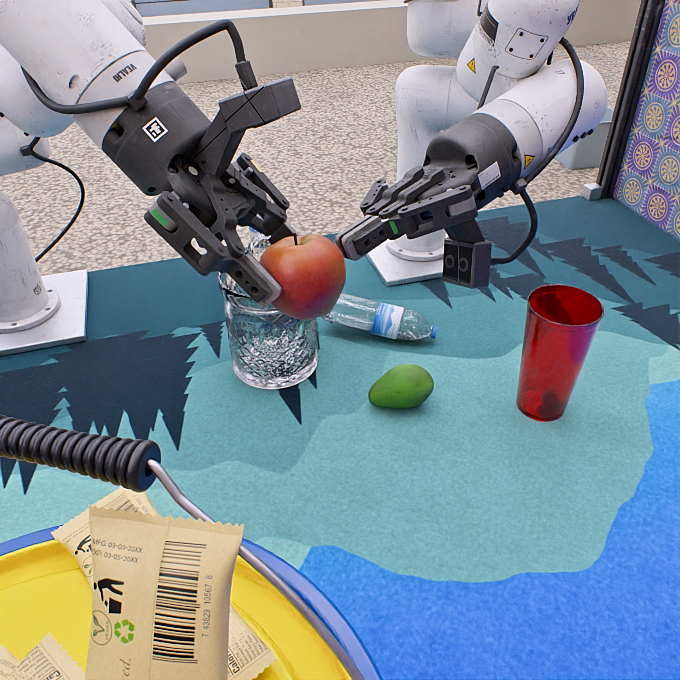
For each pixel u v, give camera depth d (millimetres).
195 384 867
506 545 659
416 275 1066
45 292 987
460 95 934
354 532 674
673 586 620
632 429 791
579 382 864
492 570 636
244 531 676
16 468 749
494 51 565
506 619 595
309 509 698
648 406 824
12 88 488
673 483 722
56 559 403
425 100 947
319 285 457
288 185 3236
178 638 220
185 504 228
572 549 654
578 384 860
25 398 848
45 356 920
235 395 849
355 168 3407
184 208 421
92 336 958
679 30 1086
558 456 757
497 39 553
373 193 545
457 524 681
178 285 1071
